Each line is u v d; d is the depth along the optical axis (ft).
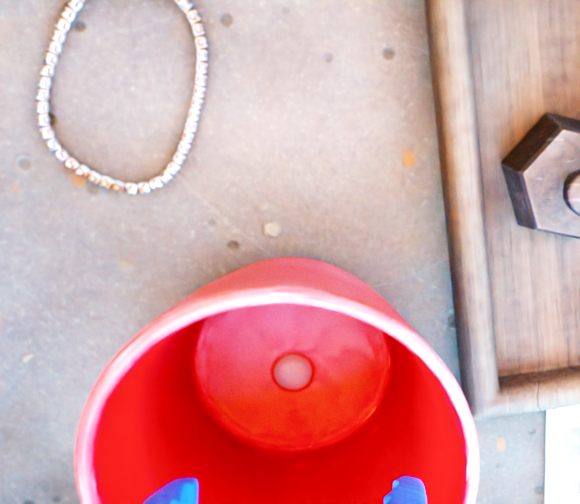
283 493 1.049
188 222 1.032
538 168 0.992
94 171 0.994
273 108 1.008
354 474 1.067
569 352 1.152
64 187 0.994
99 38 0.951
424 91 1.033
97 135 0.982
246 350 1.068
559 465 1.230
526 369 1.149
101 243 1.022
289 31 0.984
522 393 1.112
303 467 1.098
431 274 1.109
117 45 0.956
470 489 0.860
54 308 1.036
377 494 1.015
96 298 1.041
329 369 1.095
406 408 1.054
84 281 1.032
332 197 1.054
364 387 1.113
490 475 1.221
